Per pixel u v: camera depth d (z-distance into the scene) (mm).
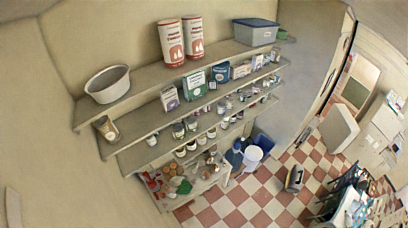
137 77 807
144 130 917
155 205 1401
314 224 1489
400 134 1040
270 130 2389
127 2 584
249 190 2248
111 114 962
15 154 136
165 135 1256
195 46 827
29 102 254
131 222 625
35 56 308
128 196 858
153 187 1289
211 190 2308
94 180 546
